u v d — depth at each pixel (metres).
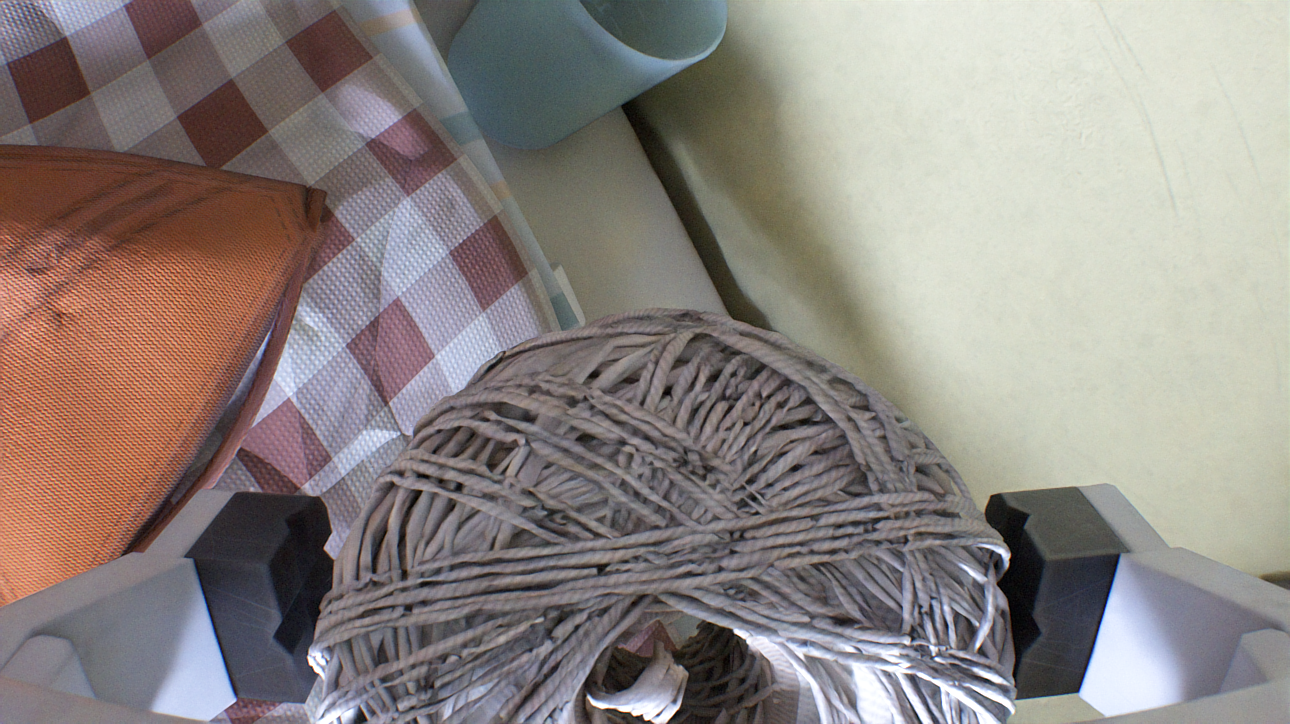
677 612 0.081
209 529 0.084
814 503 0.076
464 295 0.191
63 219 0.130
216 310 0.146
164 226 0.139
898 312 0.343
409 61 0.196
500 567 0.072
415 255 0.186
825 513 0.076
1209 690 0.068
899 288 0.337
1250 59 0.208
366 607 0.071
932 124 0.296
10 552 0.118
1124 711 0.078
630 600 0.074
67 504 0.123
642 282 0.357
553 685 0.072
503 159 0.330
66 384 0.125
